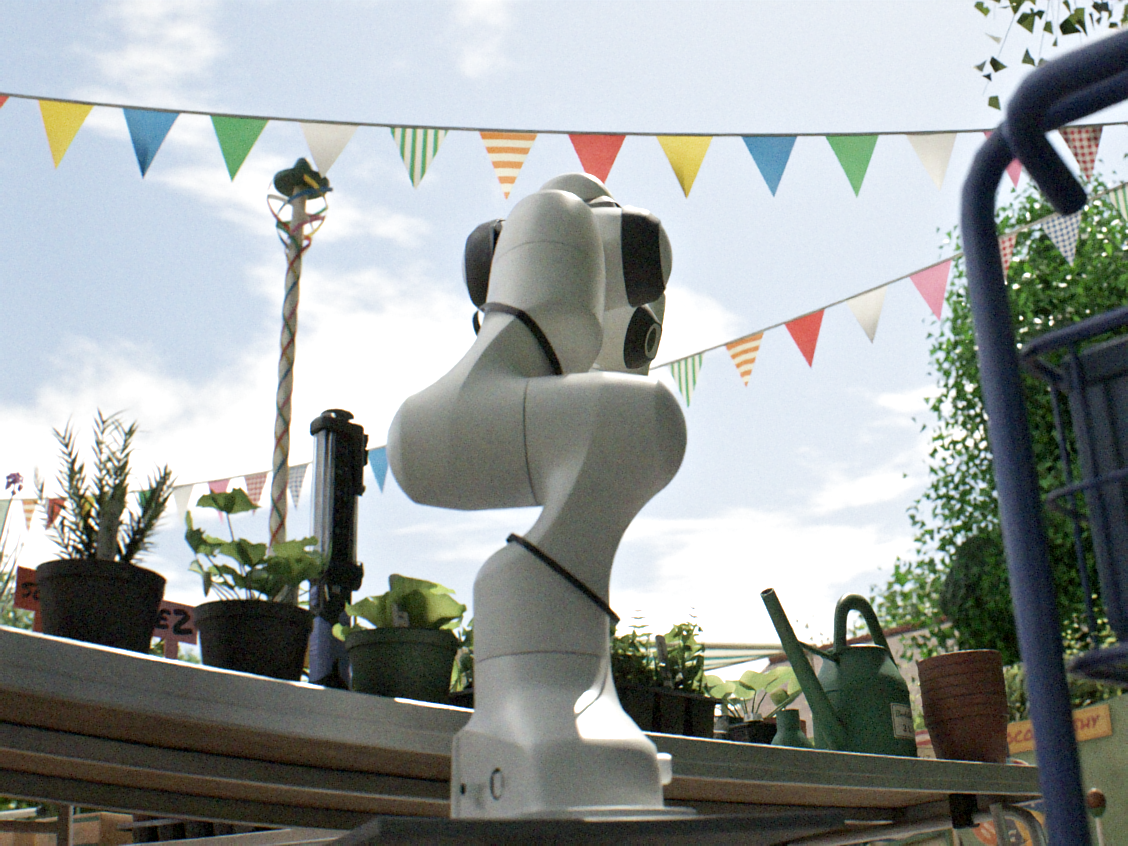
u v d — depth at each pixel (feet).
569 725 3.312
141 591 3.506
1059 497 2.528
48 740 3.878
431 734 3.918
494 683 3.510
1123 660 2.345
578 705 3.421
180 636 4.463
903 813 7.539
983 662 7.014
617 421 3.865
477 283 4.771
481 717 3.482
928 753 7.328
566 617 3.615
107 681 3.119
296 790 5.253
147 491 24.200
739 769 4.996
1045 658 2.354
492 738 3.360
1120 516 2.536
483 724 3.443
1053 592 2.429
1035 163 2.583
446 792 5.138
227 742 4.183
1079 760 2.293
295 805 5.691
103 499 3.562
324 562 4.236
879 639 7.203
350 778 4.797
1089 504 2.582
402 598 4.348
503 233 4.495
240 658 3.800
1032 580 2.420
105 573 3.432
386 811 5.995
